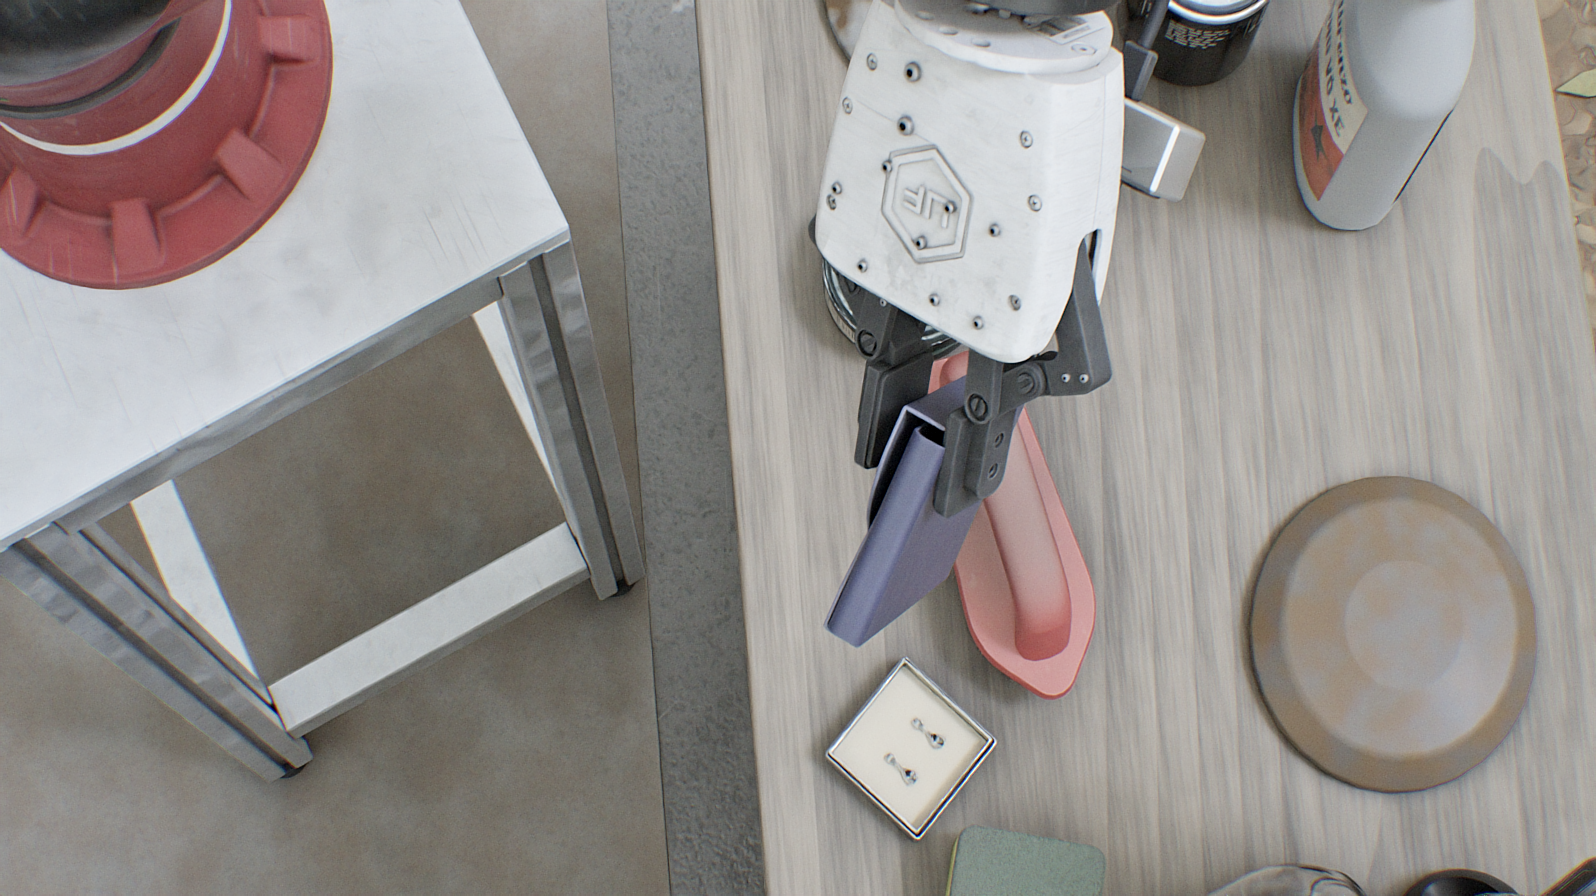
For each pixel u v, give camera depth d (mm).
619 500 1826
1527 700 1297
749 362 1334
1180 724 1292
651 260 2163
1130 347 1338
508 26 2206
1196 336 1340
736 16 1378
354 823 2046
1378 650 1275
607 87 2194
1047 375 931
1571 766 1289
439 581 2093
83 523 1315
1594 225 2185
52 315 1293
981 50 874
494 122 1319
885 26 910
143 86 1181
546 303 1412
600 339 2142
